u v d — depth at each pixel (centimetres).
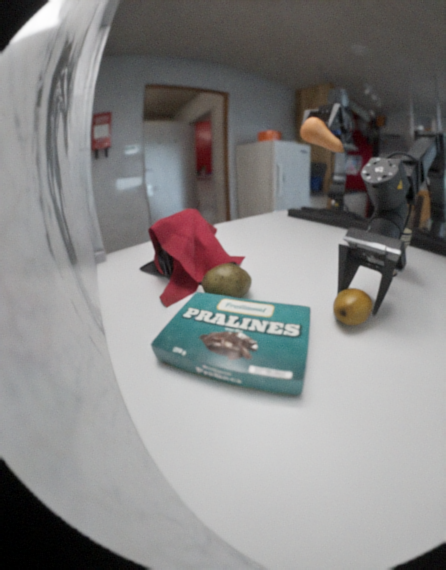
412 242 65.7
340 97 47.6
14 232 5.3
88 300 23.8
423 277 44.6
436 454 9.0
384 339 27.3
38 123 7.1
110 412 10.6
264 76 190.5
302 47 121.7
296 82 206.6
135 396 17.6
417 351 23.8
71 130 24.2
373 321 31.5
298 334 25.3
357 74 160.4
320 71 159.4
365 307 28.0
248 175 202.4
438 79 109.0
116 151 125.5
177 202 296.3
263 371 19.9
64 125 17.4
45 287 9.0
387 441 12.8
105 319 29.7
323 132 43.2
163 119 296.0
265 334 25.4
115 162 128.4
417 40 66.0
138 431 13.4
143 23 56.6
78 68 16.2
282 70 173.7
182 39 93.8
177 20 66.7
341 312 29.0
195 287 41.2
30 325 5.3
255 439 15.0
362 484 9.0
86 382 9.6
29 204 7.7
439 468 7.2
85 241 37.9
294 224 91.0
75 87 19.2
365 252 29.5
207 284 33.9
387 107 243.8
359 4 49.7
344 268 32.3
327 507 7.4
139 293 38.8
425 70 104.5
